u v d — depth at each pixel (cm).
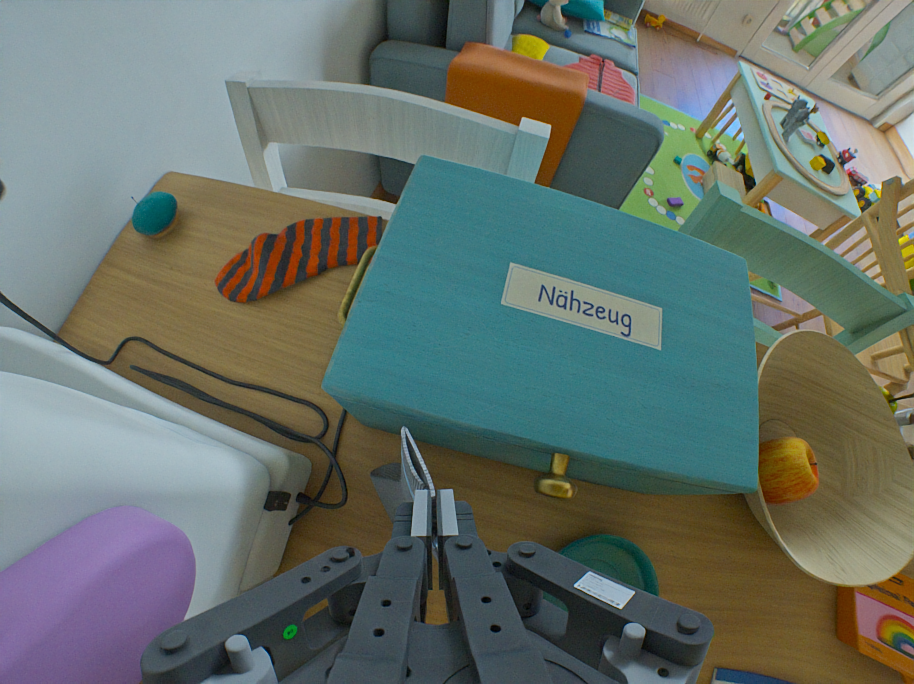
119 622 7.8
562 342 23.9
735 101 144.2
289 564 29.2
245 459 21.5
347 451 33.6
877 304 39.3
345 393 21.2
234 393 33.9
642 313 25.5
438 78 83.6
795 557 26.0
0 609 6.2
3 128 25.3
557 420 22.0
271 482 24.3
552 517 33.6
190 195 41.6
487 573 8.4
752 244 41.7
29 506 6.9
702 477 21.8
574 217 27.9
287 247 38.3
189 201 41.2
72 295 34.1
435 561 31.1
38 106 26.5
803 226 170.4
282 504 24.1
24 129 26.2
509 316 24.1
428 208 26.5
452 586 8.6
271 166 47.0
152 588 9.0
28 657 6.1
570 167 98.7
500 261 25.6
